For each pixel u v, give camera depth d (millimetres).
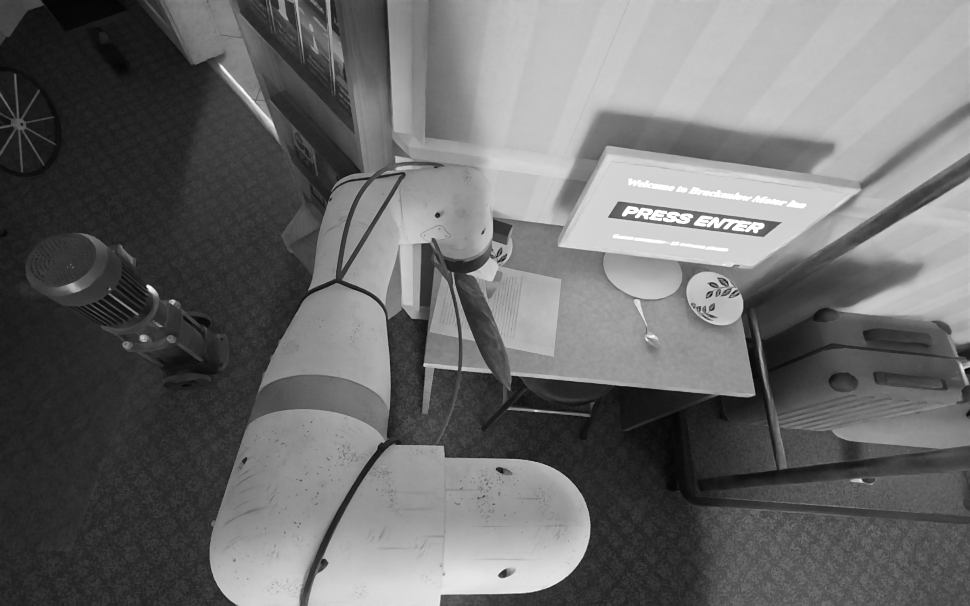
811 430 1633
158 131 2102
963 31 726
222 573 330
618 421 1827
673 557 1654
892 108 861
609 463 1758
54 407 1604
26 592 1395
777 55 780
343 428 386
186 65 2273
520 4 729
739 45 769
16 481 1504
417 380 1795
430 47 805
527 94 882
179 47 2241
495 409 1787
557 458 1742
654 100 877
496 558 349
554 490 373
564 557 355
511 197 1165
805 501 1530
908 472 872
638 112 904
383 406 440
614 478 1738
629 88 856
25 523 1463
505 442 1742
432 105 919
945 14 704
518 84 863
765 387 1266
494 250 1192
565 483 383
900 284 1437
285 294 1868
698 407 1615
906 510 1560
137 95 2166
